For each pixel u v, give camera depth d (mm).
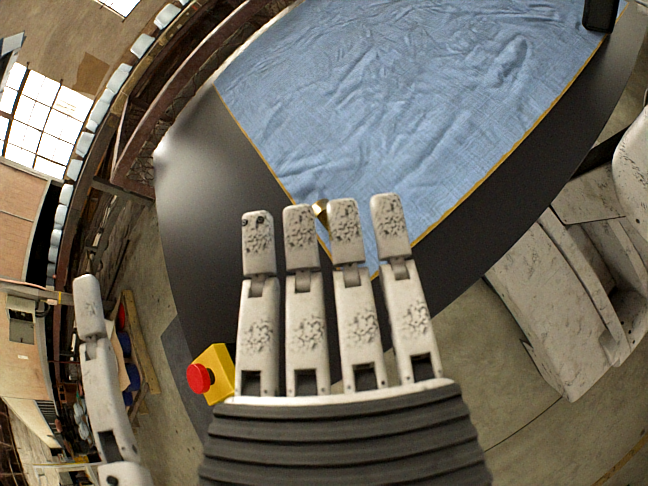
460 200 236
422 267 243
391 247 104
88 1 1361
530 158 204
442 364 787
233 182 414
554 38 187
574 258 371
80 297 73
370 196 286
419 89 284
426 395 57
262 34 550
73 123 2928
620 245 307
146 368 1617
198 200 460
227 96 519
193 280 414
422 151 266
